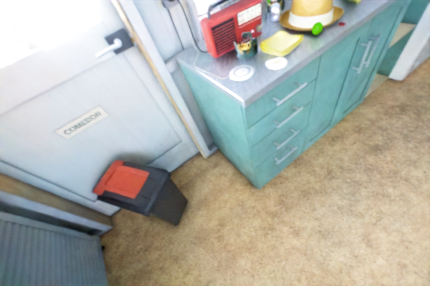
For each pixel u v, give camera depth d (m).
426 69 1.673
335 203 1.181
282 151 1.101
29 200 0.963
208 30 0.724
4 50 2.813
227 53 0.839
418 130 1.345
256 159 0.956
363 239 1.037
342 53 0.868
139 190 1.009
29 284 0.771
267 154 1.000
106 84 0.966
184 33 0.988
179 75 1.107
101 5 0.780
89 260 1.117
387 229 1.039
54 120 0.923
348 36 0.799
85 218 1.234
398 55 1.442
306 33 0.782
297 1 0.776
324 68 0.834
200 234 1.260
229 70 0.747
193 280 1.108
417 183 1.142
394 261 0.953
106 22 0.820
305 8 0.764
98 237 1.308
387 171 1.225
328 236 1.084
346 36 0.789
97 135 1.088
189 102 1.261
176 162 1.602
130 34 0.887
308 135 1.205
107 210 1.451
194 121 1.385
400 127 1.392
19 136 0.878
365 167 1.274
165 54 0.992
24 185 0.976
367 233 1.049
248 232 1.197
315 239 1.090
